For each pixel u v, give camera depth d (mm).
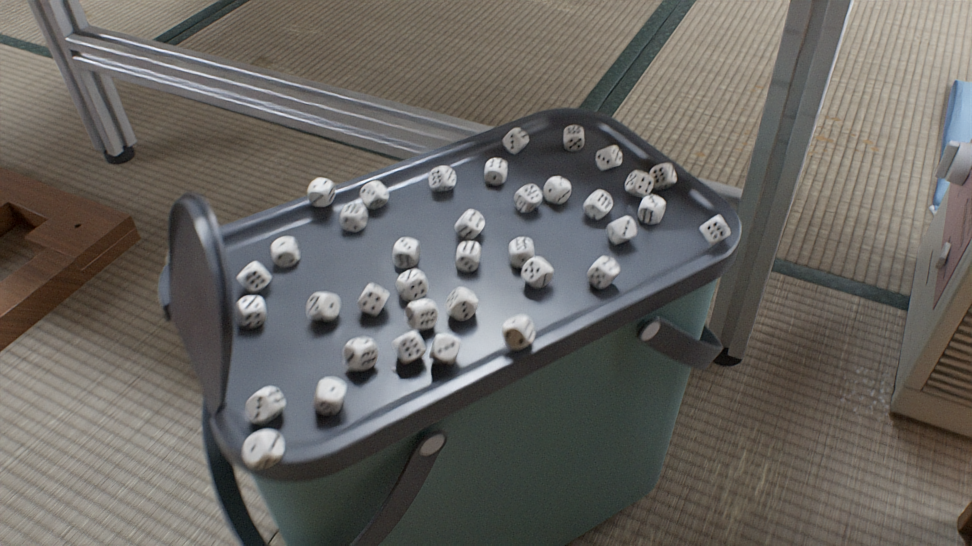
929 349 779
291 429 455
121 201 1175
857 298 990
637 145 642
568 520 706
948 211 893
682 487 801
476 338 503
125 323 991
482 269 550
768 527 767
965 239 747
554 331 493
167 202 1171
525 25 1564
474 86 1397
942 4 1587
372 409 464
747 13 1577
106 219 1072
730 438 843
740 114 1307
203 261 447
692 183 602
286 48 1517
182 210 471
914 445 830
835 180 1169
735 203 796
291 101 957
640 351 572
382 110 937
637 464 712
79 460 843
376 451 451
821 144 1238
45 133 1318
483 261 556
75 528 784
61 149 1281
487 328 509
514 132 639
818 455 825
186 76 1017
